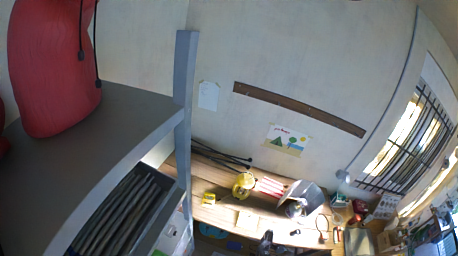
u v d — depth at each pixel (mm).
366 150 844
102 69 400
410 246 846
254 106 962
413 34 279
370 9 379
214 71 907
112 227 269
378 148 794
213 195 884
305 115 885
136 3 382
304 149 1019
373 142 791
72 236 71
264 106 941
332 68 676
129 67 532
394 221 709
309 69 729
